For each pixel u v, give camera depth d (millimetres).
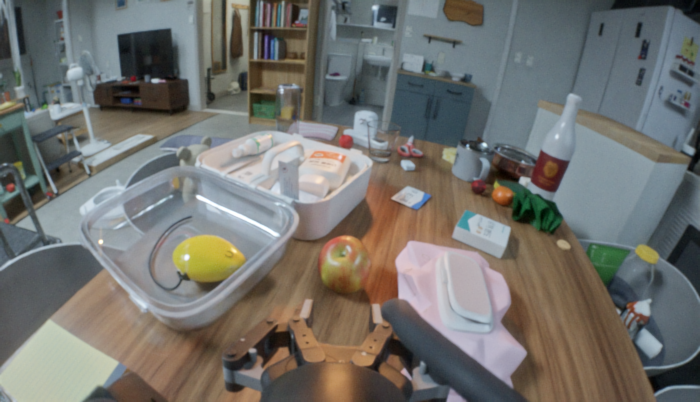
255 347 170
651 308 652
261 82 3415
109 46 3601
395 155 846
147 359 268
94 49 3679
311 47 2928
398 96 2783
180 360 276
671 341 524
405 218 565
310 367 118
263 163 523
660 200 993
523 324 356
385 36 4411
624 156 881
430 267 372
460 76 2558
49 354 227
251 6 2726
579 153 1087
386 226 537
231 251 369
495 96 2867
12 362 199
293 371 119
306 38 2771
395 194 644
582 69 2358
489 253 486
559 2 2206
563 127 572
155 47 3252
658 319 610
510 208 642
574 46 2372
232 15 4320
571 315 368
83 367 230
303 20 2843
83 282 580
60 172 2045
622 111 1747
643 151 799
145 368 258
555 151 590
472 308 291
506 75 2745
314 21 2815
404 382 143
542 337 336
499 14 2462
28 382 190
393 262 454
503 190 635
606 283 678
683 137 1451
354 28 4454
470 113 3049
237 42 4496
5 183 1396
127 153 2412
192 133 3008
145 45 3263
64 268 545
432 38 2766
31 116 1634
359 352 158
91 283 338
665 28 1172
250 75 3129
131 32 3201
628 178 874
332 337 330
